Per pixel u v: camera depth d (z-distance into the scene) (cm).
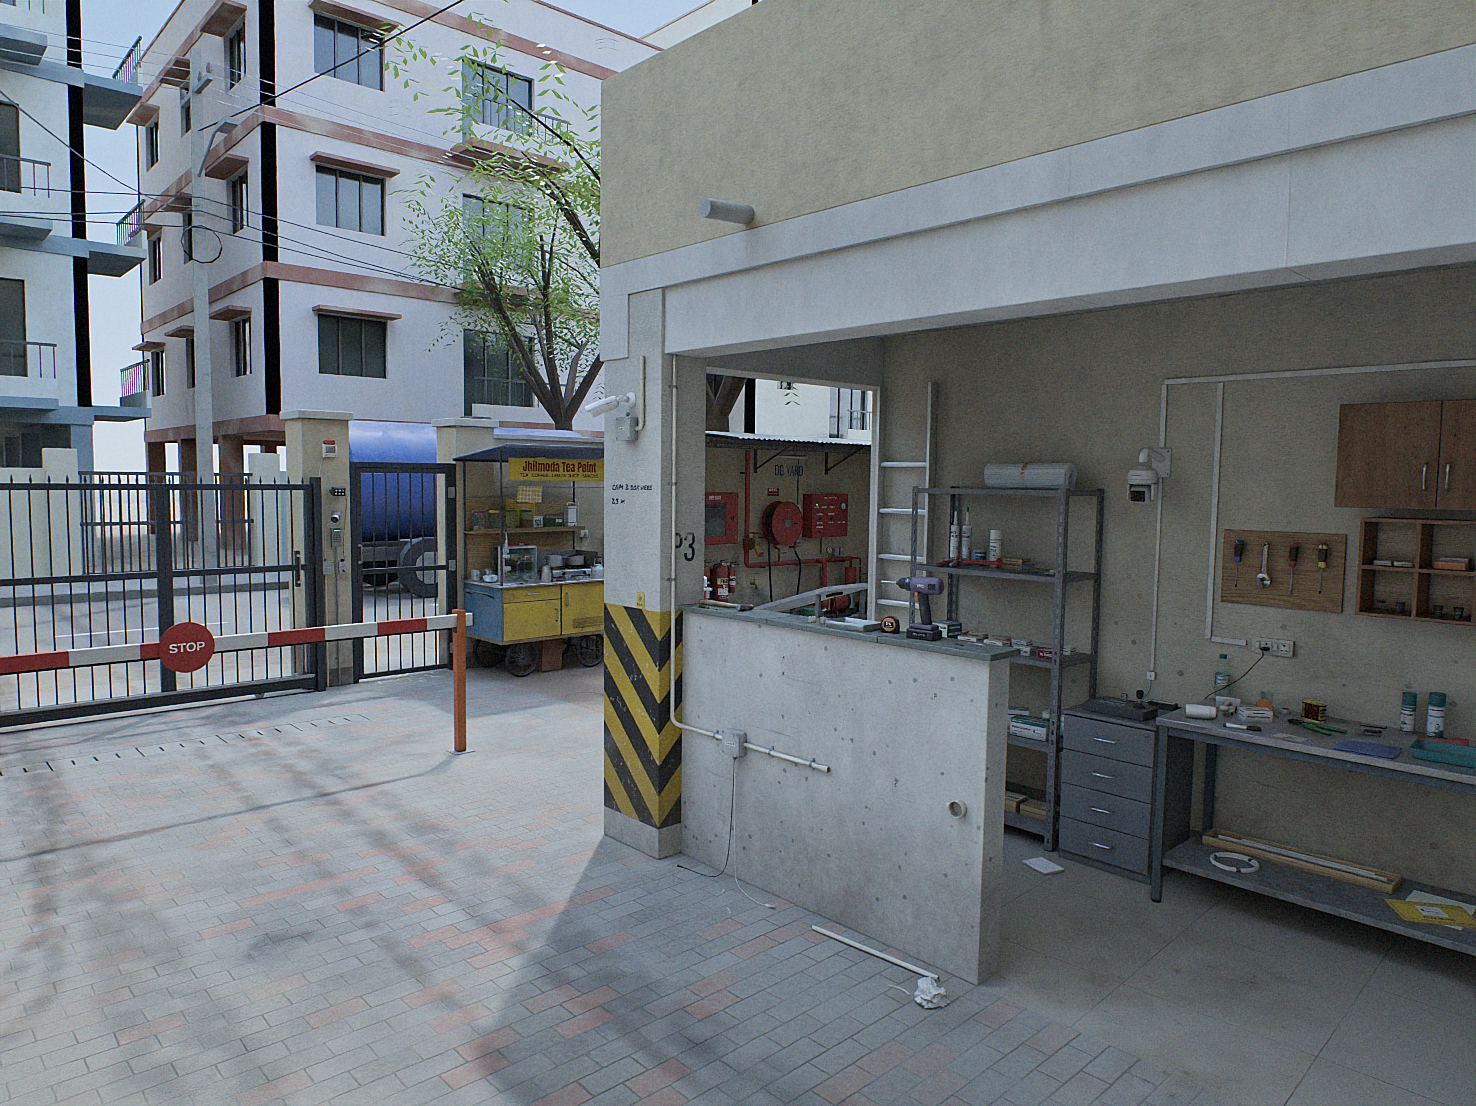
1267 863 412.8
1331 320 412.6
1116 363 483.5
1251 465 439.0
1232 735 392.1
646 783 466.0
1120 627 488.0
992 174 313.0
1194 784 464.0
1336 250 244.7
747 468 1147.3
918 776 363.9
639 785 470.2
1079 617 504.1
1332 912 370.1
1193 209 270.1
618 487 472.0
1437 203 228.5
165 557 729.3
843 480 1288.1
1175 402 462.9
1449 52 222.8
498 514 927.4
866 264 356.4
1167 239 275.8
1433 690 391.3
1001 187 310.8
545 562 960.2
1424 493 369.5
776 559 1210.9
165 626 732.3
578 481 1003.4
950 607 560.4
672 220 432.0
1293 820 432.2
